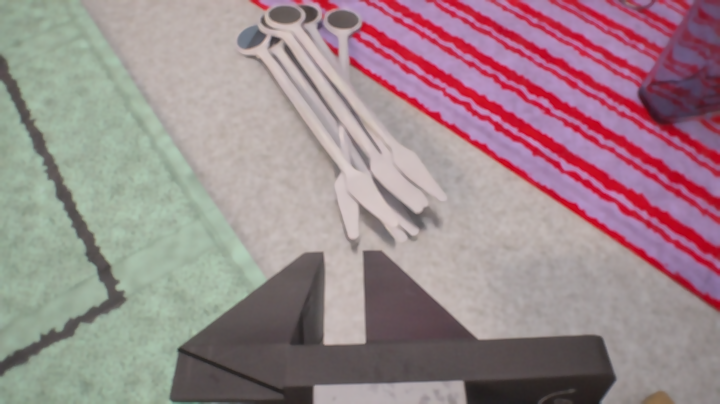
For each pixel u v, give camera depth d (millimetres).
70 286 251
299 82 317
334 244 274
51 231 265
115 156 289
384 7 360
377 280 142
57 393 227
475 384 86
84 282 253
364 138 282
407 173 271
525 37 352
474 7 365
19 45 328
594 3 374
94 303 248
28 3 347
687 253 278
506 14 363
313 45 317
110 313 246
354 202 272
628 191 295
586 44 352
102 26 344
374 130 286
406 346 89
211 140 302
